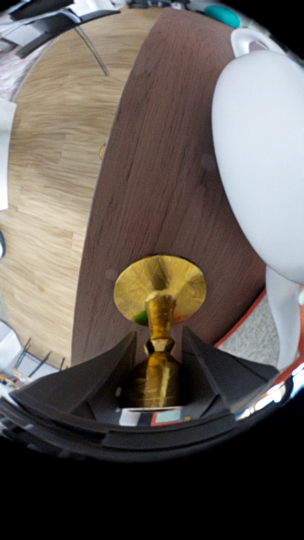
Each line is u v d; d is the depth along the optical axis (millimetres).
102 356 52
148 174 114
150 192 117
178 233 120
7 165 981
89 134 835
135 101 101
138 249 128
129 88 99
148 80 94
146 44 77
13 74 761
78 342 175
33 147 912
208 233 115
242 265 114
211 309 129
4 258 1197
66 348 1373
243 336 94
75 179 910
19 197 1015
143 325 141
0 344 1167
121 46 602
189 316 129
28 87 798
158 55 81
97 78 727
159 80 92
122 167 116
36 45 75
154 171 113
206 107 91
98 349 172
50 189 954
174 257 120
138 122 106
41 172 940
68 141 865
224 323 130
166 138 105
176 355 153
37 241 1062
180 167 109
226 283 121
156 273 122
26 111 856
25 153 932
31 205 1007
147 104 101
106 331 158
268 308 83
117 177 119
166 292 119
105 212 126
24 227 1061
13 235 1104
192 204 113
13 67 728
